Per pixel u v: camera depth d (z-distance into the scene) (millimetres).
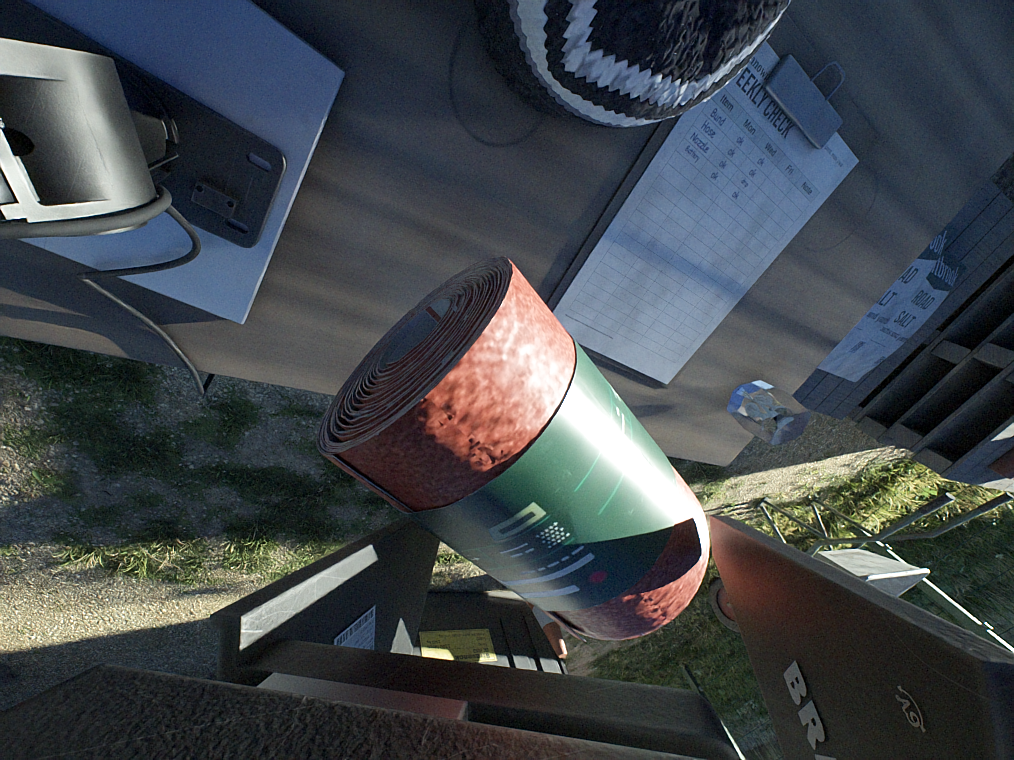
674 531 99
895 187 441
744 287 462
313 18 262
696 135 355
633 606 99
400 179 324
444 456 71
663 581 98
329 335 382
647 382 517
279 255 334
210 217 288
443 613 2183
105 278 314
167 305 335
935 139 420
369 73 283
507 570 93
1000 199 1483
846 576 60
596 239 389
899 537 2313
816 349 559
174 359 361
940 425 1807
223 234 296
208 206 277
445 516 81
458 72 295
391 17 270
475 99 306
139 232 291
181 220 245
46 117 149
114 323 333
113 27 234
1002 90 407
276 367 387
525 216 364
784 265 464
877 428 2024
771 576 76
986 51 380
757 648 82
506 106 314
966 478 1847
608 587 94
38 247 294
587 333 446
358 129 300
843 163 405
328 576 65
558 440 77
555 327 83
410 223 344
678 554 100
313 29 264
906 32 354
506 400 71
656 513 94
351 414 87
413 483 76
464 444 71
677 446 606
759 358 541
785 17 322
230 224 299
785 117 365
